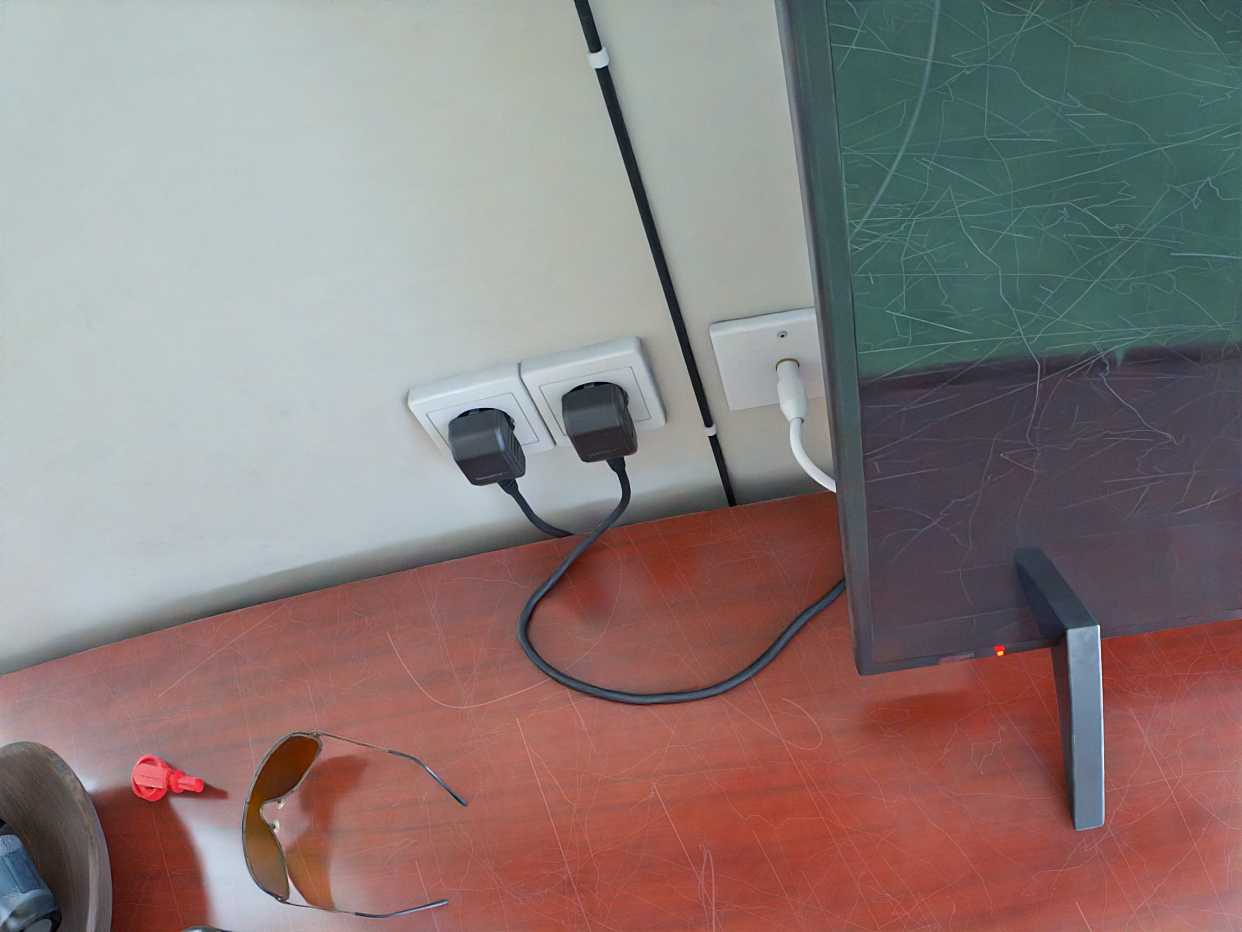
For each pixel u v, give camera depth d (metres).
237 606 0.753
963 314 0.273
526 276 0.473
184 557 0.664
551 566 0.675
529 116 0.372
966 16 0.171
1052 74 0.187
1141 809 0.581
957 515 0.392
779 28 0.188
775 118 0.396
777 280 0.506
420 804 0.630
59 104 0.277
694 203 0.443
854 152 0.209
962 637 0.521
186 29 0.271
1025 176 0.220
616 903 0.597
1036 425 0.334
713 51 0.353
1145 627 0.542
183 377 0.480
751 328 0.529
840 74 0.186
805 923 0.582
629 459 0.656
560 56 0.343
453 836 0.621
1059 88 0.191
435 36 0.318
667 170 0.419
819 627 0.640
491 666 0.656
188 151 0.334
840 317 0.271
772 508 0.671
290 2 0.279
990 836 0.587
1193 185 0.222
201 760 0.660
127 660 0.697
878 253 0.245
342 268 0.437
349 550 0.705
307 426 0.554
